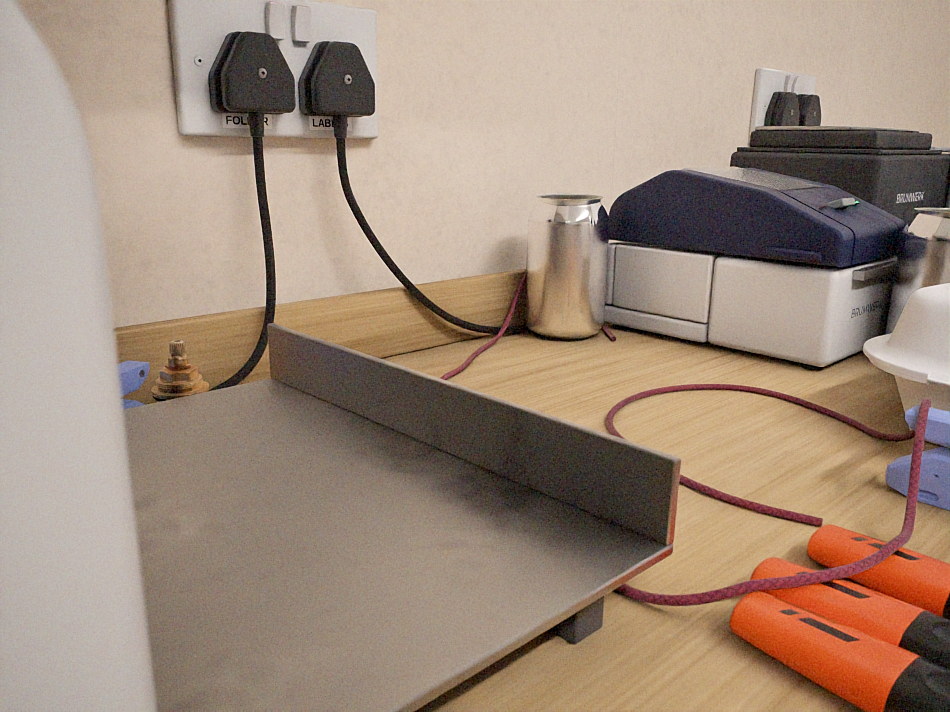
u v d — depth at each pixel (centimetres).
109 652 8.4
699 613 27.5
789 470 39.7
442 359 58.8
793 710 22.9
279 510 27.6
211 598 22.3
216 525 26.5
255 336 51.0
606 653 25.3
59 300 7.3
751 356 60.9
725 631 26.5
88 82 44.1
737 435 44.4
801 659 23.7
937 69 133.2
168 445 33.2
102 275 7.7
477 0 62.1
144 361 46.3
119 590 8.3
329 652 20.0
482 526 26.7
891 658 22.7
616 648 25.6
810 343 56.4
